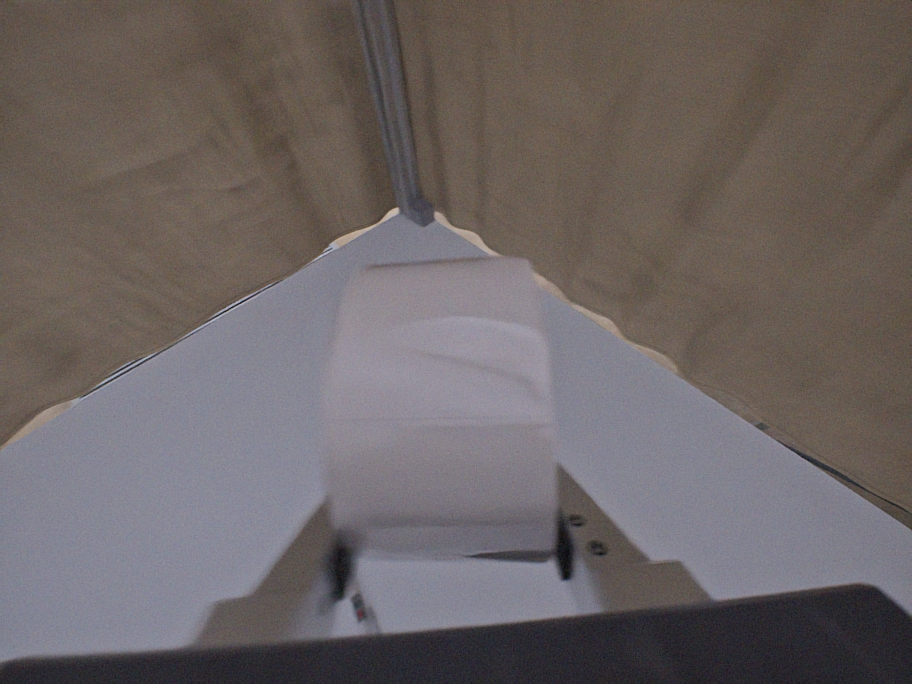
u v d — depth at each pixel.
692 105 0.277
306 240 0.587
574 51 0.319
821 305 0.288
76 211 0.365
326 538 0.075
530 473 0.064
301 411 0.445
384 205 0.672
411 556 0.077
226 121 0.409
